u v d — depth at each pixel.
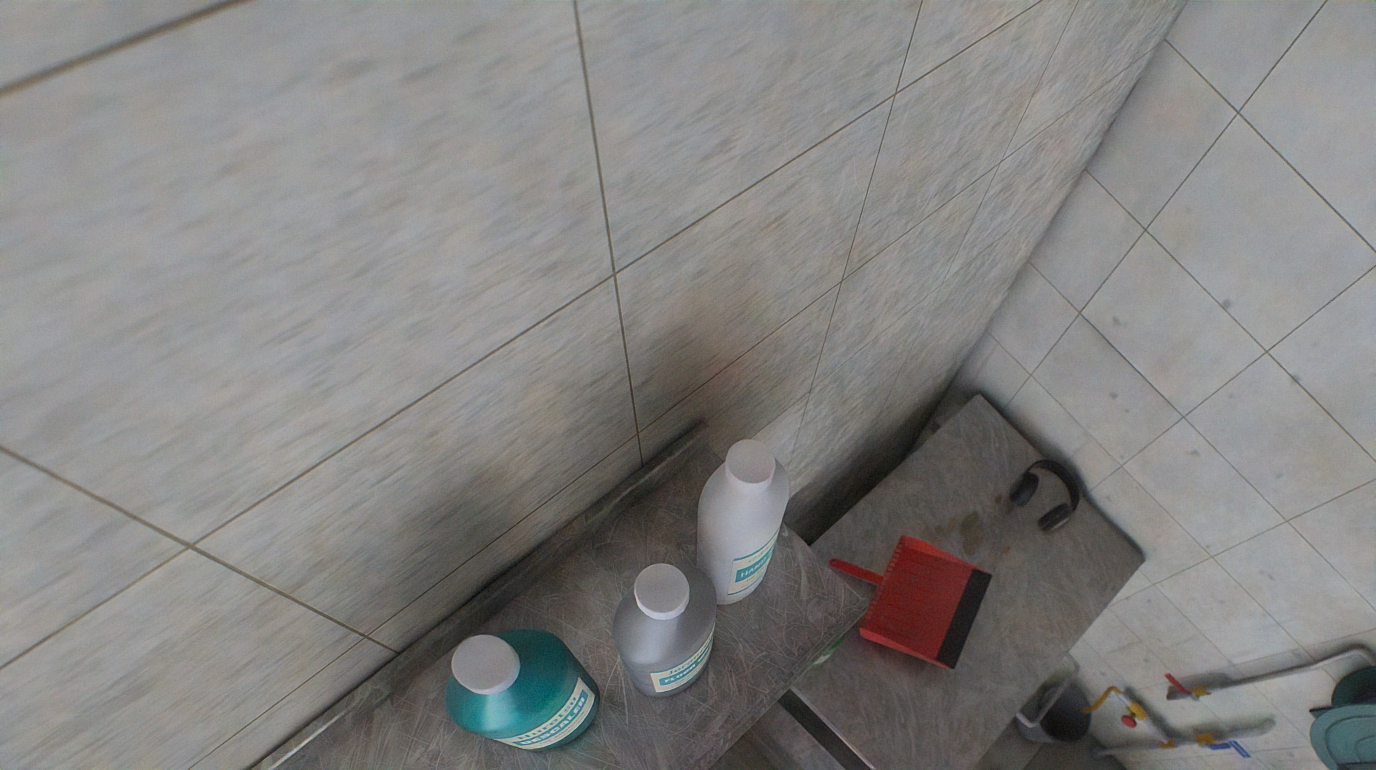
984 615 1.499
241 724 0.506
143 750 0.446
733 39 0.374
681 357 0.591
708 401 0.699
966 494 1.557
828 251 0.650
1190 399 1.283
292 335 0.310
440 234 0.328
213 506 0.346
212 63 0.221
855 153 0.556
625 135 0.367
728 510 0.528
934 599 1.428
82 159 0.215
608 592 0.696
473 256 0.352
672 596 0.465
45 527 0.291
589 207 0.386
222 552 0.373
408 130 0.282
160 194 0.236
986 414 1.619
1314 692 1.578
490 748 0.639
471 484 0.499
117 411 0.278
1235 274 1.080
